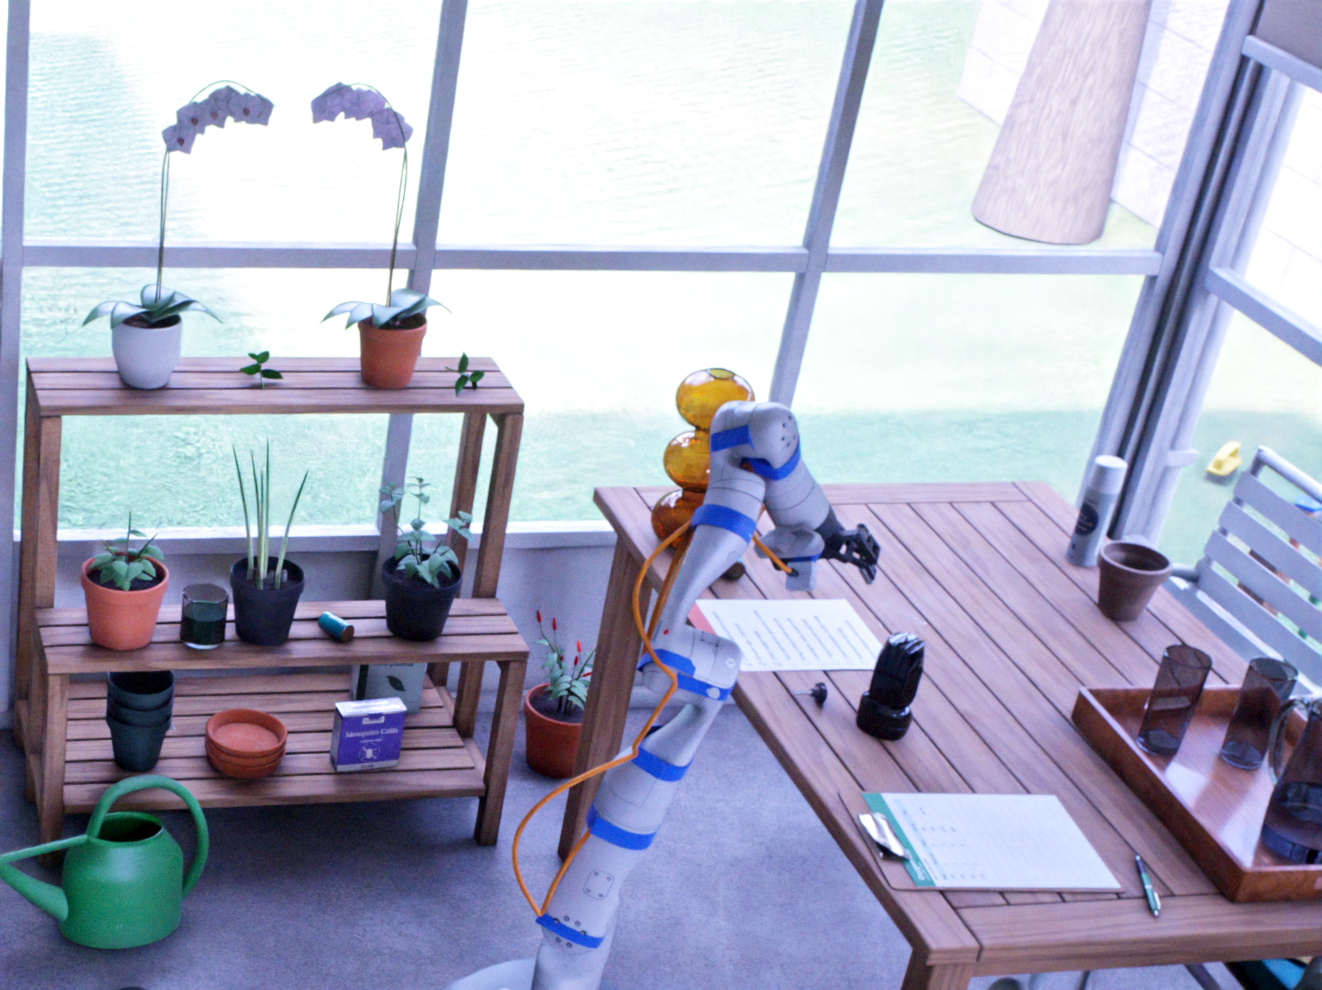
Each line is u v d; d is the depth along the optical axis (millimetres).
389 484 3940
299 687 4442
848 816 3067
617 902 3081
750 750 4630
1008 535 3859
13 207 3905
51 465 3894
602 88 4017
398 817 4317
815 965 4025
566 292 4218
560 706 4466
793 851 4328
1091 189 4314
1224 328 4504
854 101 4099
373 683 4342
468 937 4012
